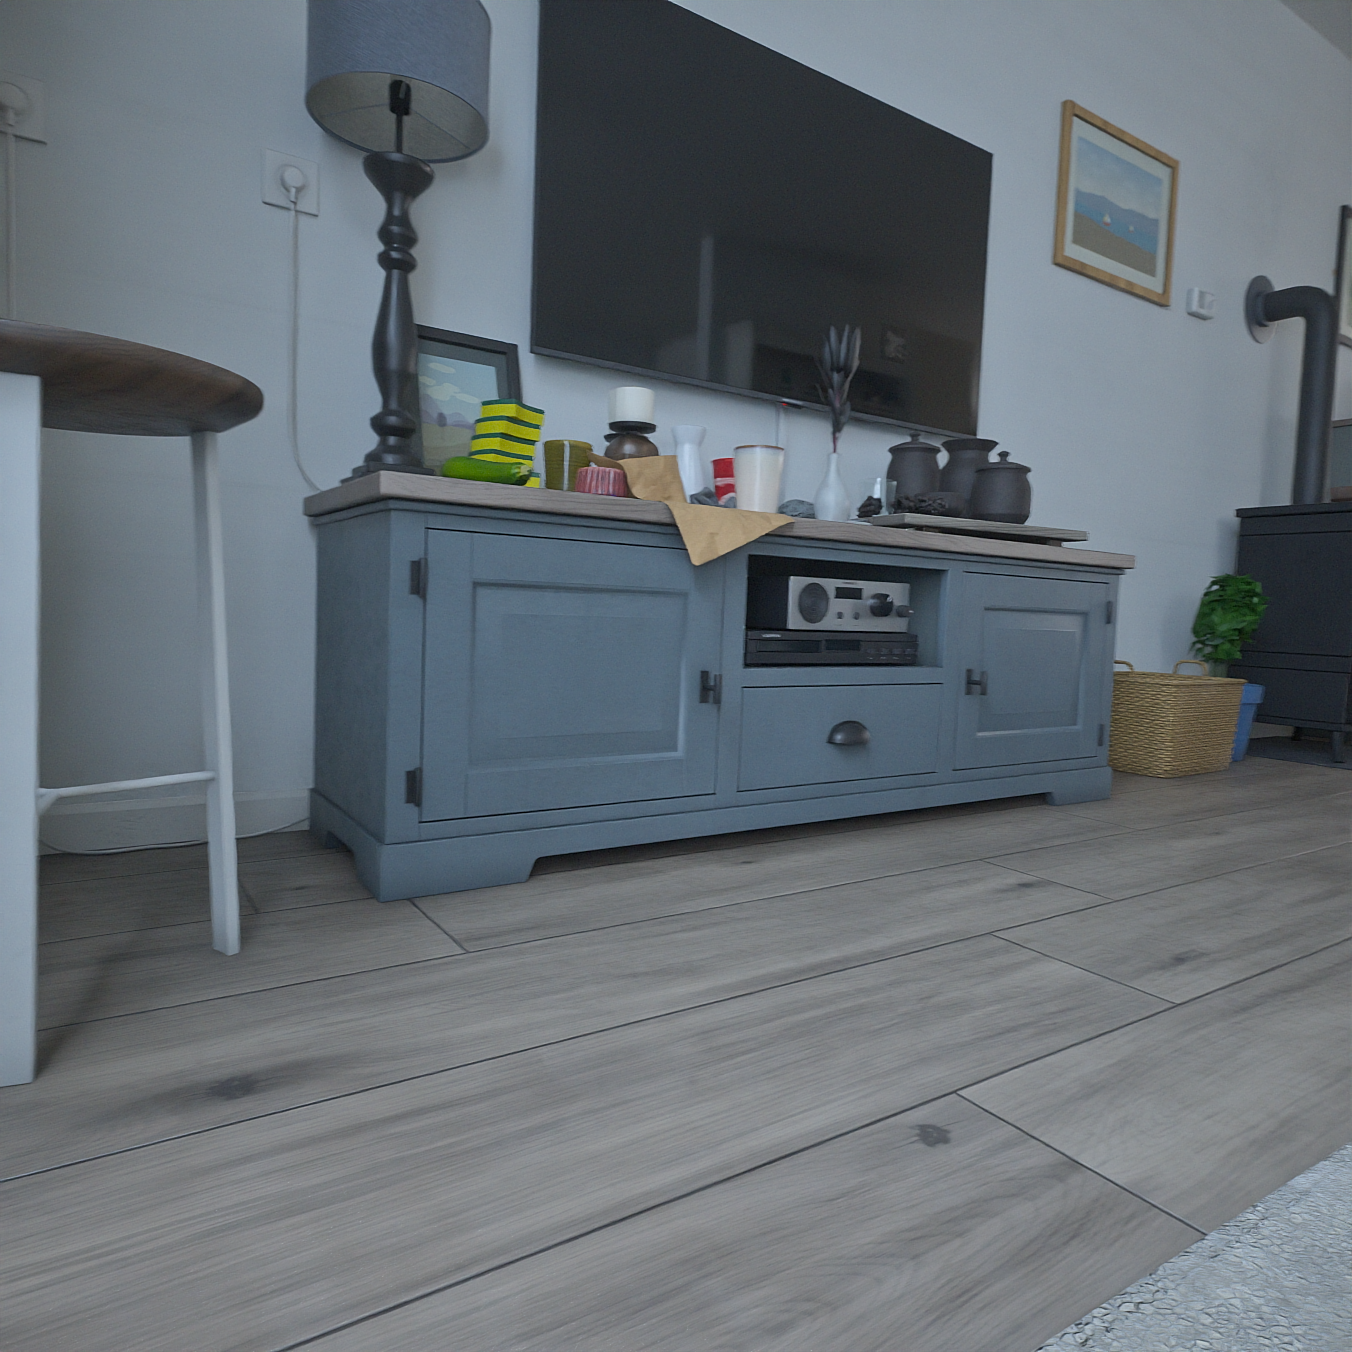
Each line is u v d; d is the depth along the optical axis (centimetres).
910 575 189.4
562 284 172.4
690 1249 58.4
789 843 161.8
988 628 188.3
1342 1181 65.9
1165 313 293.5
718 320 192.2
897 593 178.3
